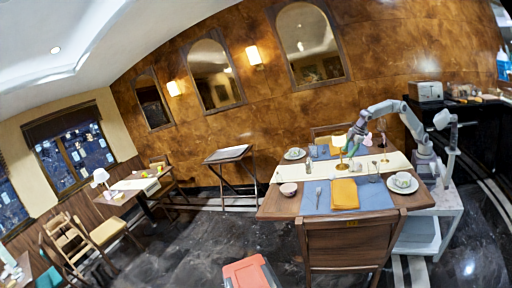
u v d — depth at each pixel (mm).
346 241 617
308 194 942
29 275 772
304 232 654
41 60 1218
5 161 1367
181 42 2033
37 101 1679
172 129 2762
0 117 1212
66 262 1880
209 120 2421
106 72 2238
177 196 3225
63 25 964
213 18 1737
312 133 1594
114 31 1292
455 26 531
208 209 2519
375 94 1446
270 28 1582
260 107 2059
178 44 2061
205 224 2211
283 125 2045
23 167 1619
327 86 1642
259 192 2515
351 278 963
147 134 3057
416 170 757
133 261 1853
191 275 1496
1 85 944
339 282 981
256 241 1690
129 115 3043
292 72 1704
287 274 1228
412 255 828
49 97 1839
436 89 863
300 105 1859
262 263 893
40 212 1753
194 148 2753
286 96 1877
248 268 897
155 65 2345
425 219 818
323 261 691
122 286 1485
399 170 783
